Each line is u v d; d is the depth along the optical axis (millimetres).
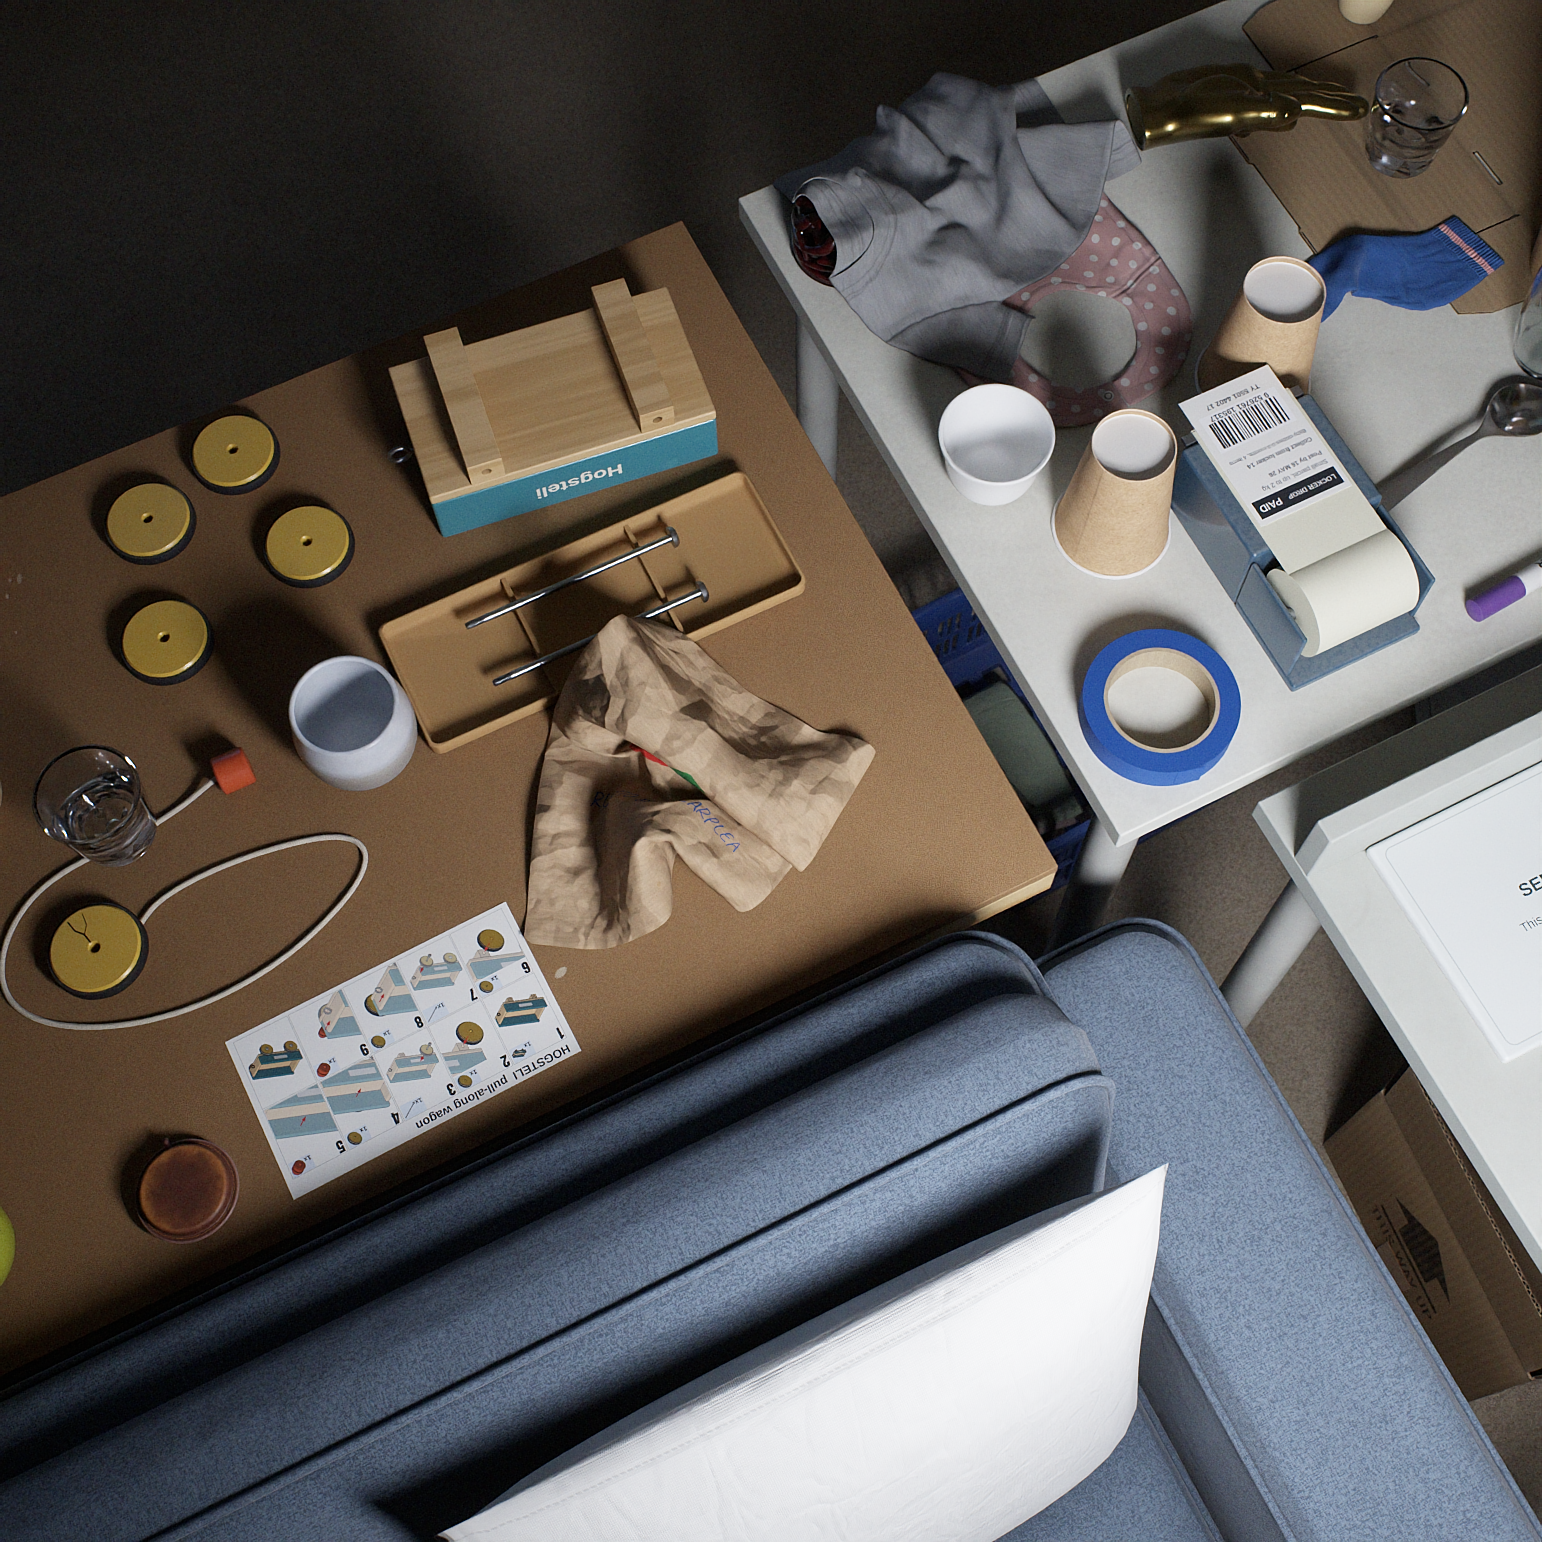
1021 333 1566
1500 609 1470
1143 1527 1504
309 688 1399
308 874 1409
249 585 1501
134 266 2521
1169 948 1511
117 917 1381
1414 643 1471
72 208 2558
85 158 2589
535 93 2623
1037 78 1683
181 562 1509
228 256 2526
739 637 1479
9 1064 1358
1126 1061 1471
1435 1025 1357
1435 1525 1351
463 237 2533
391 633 1479
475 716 1453
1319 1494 1356
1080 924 1741
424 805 1429
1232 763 1435
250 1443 1155
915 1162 1210
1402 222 1617
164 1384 1219
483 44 2657
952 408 1488
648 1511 1123
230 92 2630
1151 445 1417
